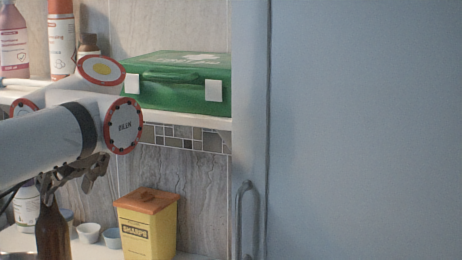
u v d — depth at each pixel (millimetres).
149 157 1356
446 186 737
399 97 734
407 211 767
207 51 1224
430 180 744
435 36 696
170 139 1319
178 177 1336
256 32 786
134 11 1274
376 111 752
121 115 739
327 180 805
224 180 1287
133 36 1291
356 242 810
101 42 1332
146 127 1338
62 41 1286
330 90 771
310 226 834
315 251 841
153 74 1000
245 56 802
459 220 740
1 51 1322
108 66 886
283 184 835
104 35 1323
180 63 1042
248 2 780
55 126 658
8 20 1312
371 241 800
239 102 823
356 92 757
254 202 854
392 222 780
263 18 777
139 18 1273
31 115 654
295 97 794
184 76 978
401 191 764
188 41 1237
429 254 769
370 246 803
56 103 764
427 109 723
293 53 779
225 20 1190
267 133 823
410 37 709
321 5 746
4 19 1308
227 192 1292
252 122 823
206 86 990
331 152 792
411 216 767
